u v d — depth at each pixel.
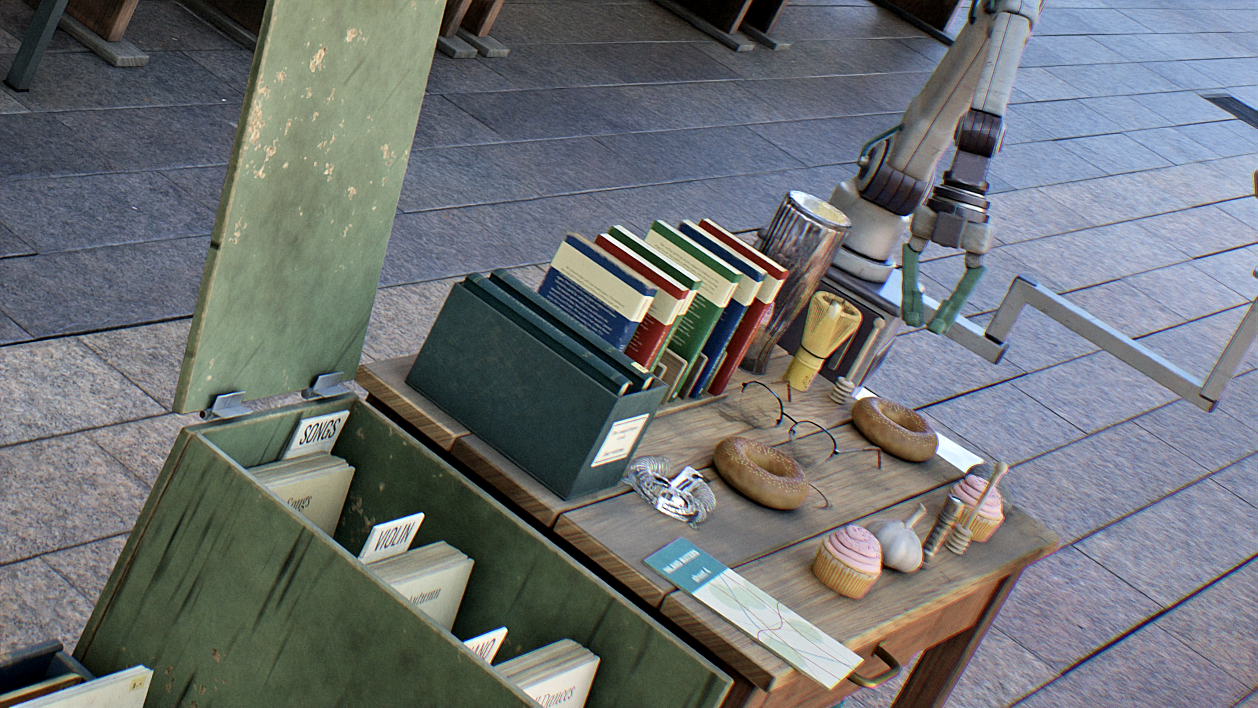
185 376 2.490
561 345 2.662
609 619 2.564
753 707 2.555
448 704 2.341
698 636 2.543
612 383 2.632
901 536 2.830
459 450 2.684
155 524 2.512
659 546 2.653
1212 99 11.066
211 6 6.319
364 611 2.388
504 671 2.447
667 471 2.836
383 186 2.678
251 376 2.574
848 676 2.752
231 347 2.531
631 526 2.668
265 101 2.466
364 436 2.713
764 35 8.514
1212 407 3.428
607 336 2.812
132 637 2.526
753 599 2.626
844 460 3.089
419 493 2.678
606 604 2.566
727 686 2.499
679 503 2.768
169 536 2.504
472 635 2.644
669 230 2.993
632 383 2.675
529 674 2.456
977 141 3.186
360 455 2.715
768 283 3.038
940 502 3.098
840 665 2.573
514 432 2.684
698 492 2.820
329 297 2.651
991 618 3.169
